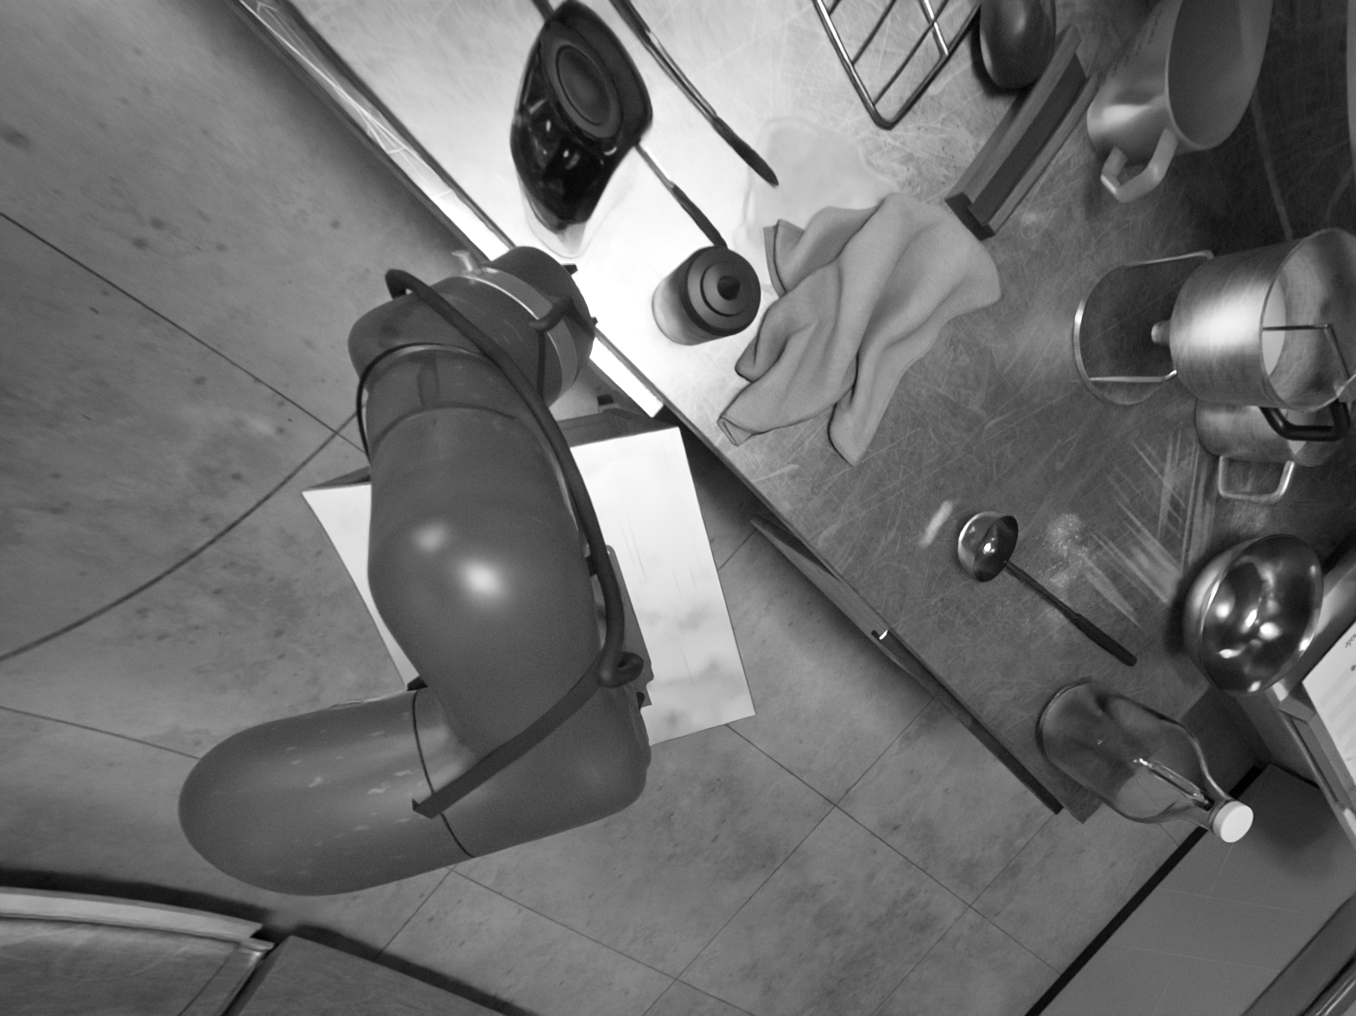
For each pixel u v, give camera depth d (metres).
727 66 0.577
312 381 1.206
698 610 0.789
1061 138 0.660
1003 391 0.774
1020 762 1.016
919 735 1.974
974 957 2.404
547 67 0.389
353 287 1.188
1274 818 2.393
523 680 0.289
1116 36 0.688
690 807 1.778
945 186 0.672
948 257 0.666
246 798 0.290
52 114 1.105
